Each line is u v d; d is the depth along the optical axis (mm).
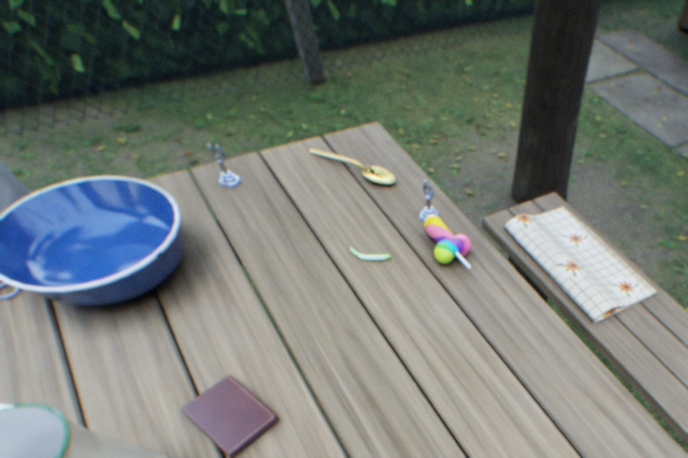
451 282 616
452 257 618
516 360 557
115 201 585
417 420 504
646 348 985
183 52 2128
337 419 497
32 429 325
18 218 532
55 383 493
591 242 1136
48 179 1765
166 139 1956
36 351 512
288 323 559
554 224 1161
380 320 573
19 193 656
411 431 496
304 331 555
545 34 1383
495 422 510
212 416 476
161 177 682
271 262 610
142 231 602
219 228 638
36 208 544
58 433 340
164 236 597
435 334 568
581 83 1526
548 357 563
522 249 1109
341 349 545
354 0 2336
